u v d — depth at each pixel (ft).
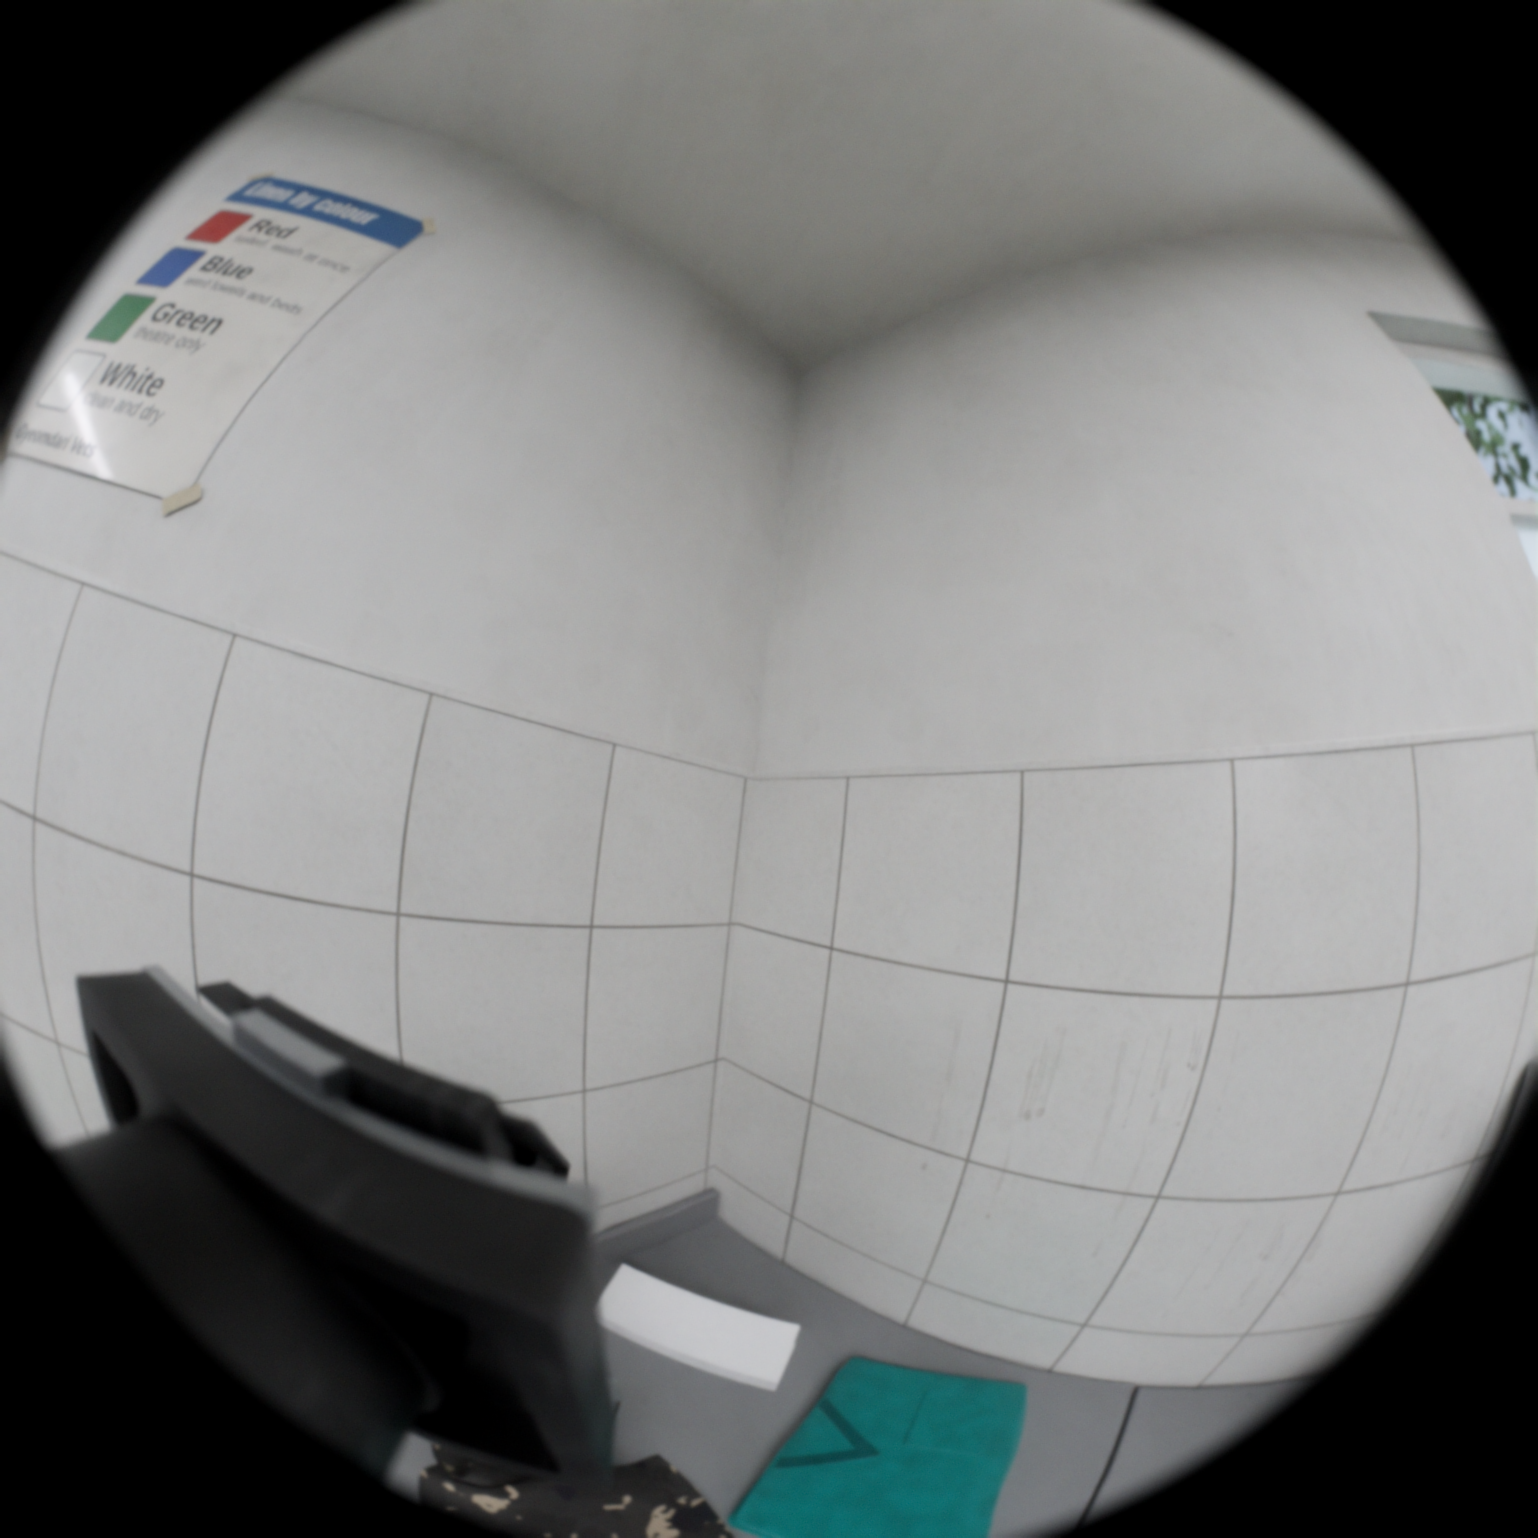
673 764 1.780
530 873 1.327
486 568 1.262
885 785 1.641
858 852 1.653
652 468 1.761
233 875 0.633
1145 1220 0.600
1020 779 1.316
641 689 1.707
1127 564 1.178
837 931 1.630
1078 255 1.275
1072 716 1.251
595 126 0.784
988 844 1.341
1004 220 1.235
